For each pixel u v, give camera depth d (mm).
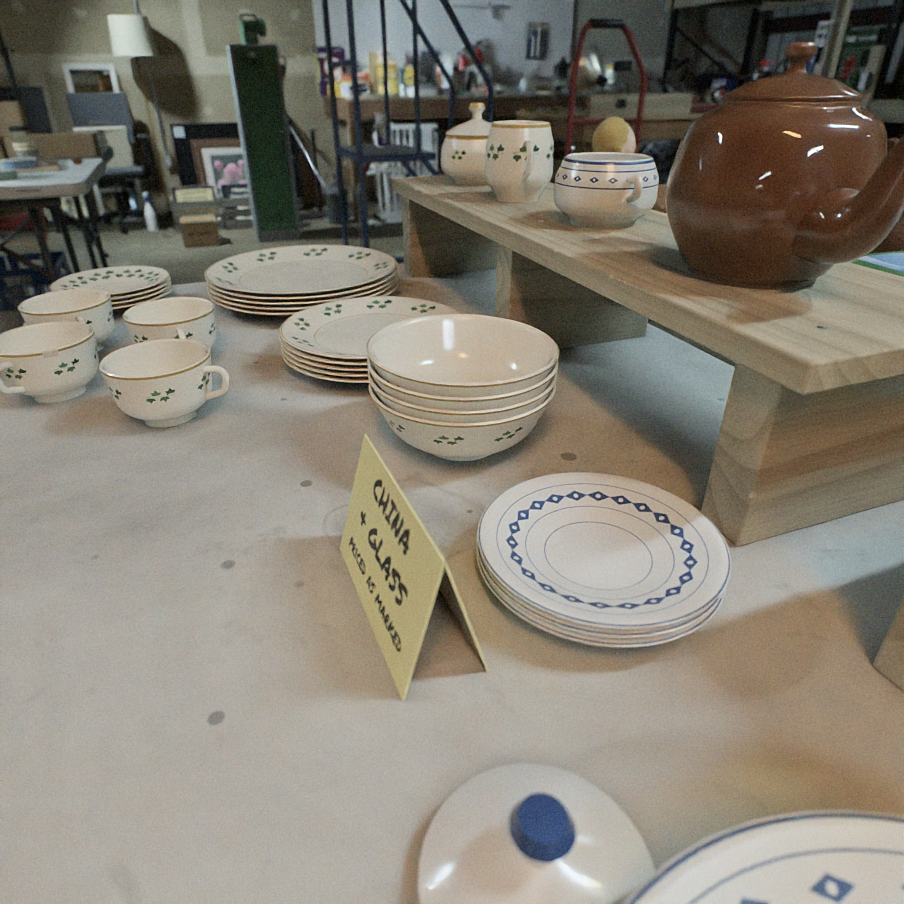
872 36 4777
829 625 361
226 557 416
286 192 4542
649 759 290
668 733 302
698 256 456
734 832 221
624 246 567
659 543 392
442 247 1000
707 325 398
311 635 357
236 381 661
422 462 518
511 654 344
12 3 4615
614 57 6308
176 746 298
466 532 437
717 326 390
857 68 4933
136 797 277
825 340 361
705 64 6672
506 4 5727
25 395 635
